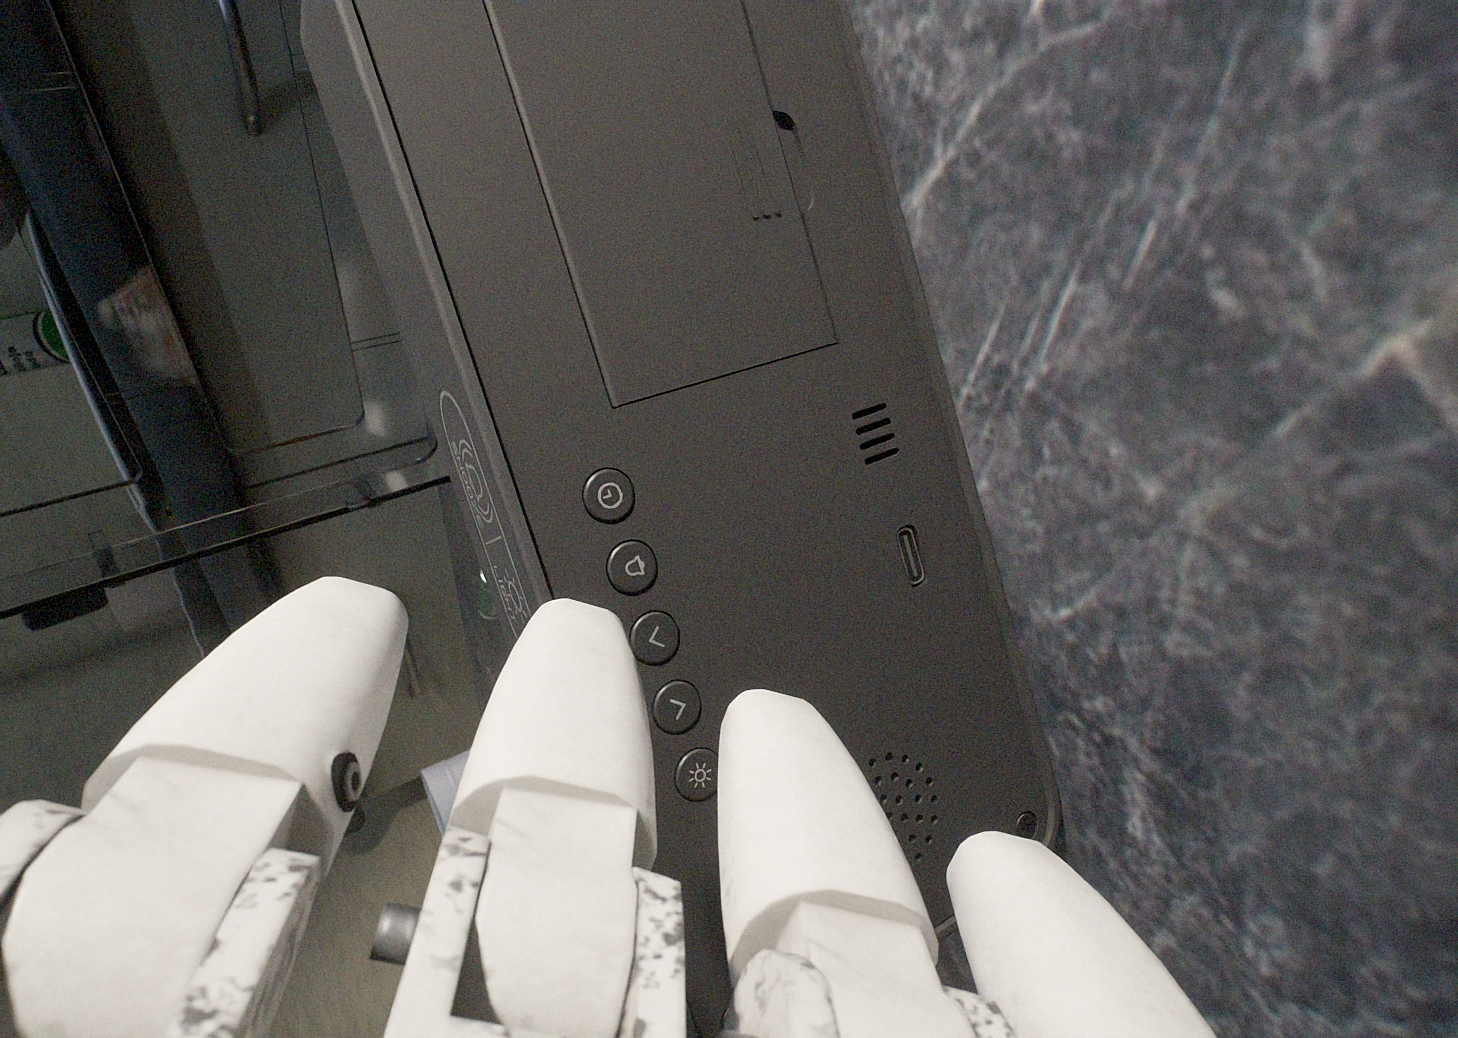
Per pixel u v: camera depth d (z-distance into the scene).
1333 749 0.104
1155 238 0.103
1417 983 0.105
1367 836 0.104
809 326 0.128
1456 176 0.078
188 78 0.459
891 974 0.053
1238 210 0.094
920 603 0.136
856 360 0.131
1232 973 0.129
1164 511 0.114
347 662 0.061
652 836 0.058
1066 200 0.112
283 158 0.507
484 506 0.116
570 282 0.112
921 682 0.135
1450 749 0.093
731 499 0.121
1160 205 0.101
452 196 0.106
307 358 0.592
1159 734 0.126
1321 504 0.097
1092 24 0.101
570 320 0.112
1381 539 0.092
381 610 0.071
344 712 0.057
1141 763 0.131
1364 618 0.097
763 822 0.062
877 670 0.132
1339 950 0.112
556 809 0.055
